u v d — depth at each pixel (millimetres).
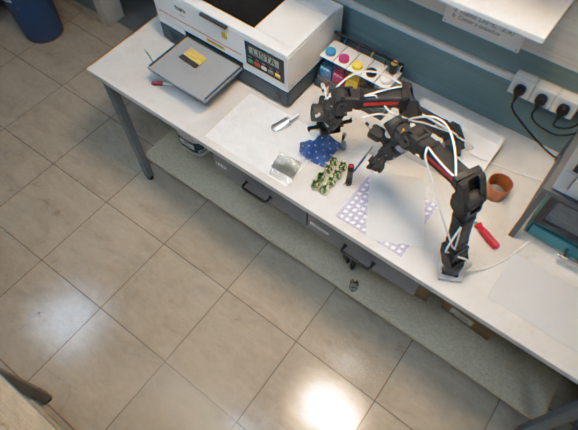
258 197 2116
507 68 1941
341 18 2159
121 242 2837
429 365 2483
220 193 2785
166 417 2373
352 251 2007
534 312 1722
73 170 3090
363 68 2094
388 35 2178
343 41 2365
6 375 2038
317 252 2596
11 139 3212
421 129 1564
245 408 2388
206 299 2661
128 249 2815
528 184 1986
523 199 1952
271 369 2477
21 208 2955
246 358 2504
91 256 2795
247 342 2544
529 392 2247
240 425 2352
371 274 2532
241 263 2765
